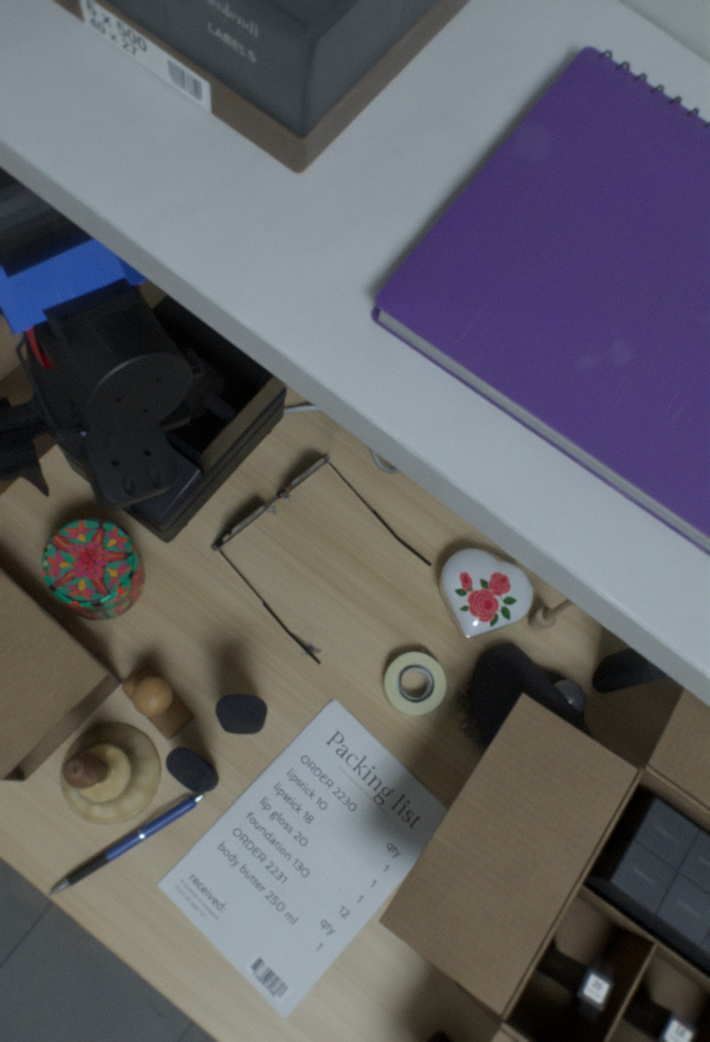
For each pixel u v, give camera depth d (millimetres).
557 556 300
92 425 477
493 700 793
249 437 816
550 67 364
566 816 668
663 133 346
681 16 372
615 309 318
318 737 794
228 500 850
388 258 326
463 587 813
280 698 801
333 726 798
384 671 820
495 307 312
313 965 738
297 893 753
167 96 335
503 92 357
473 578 815
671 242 331
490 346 307
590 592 302
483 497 303
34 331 491
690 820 716
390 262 326
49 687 706
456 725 814
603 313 317
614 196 333
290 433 879
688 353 317
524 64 362
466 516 319
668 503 298
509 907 644
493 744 689
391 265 326
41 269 456
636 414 307
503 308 313
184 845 754
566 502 306
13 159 327
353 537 855
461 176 342
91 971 1468
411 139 344
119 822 750
